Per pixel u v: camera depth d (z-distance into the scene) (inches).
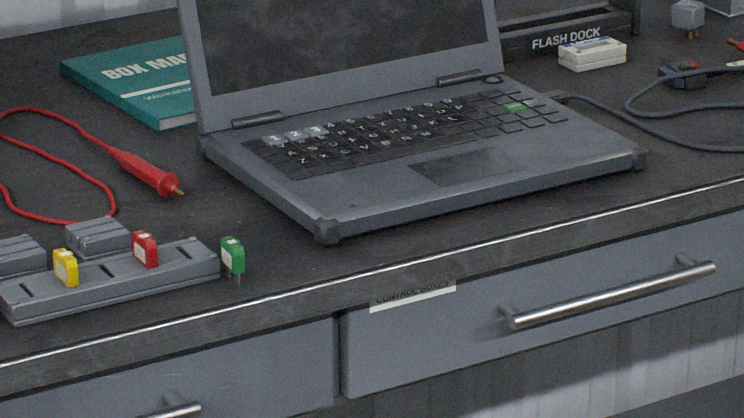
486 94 77.67
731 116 78.63
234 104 74.68
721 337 117.91
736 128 77.47
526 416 112.11
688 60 84.59
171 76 81.65
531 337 72.58
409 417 108.05
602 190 72.01
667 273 73.03
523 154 72.28
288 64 75.63
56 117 78.69
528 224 69.36
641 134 76.92
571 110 76.27
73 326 62.51
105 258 65.20
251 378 67.01
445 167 71.18
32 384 61.23
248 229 69.11
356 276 66.02
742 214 75.82
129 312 63.38
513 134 74.05
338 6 76.51
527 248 69.22
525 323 70.14
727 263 76.30
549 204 70.90
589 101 79.28
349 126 74.87
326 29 76.31
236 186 72.53
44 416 63.48
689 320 115.96
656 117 78.34
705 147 75.24
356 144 73.05
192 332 63.52
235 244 64.73
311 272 65.98
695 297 76.06
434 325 70.14
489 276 70.63
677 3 86.85
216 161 73.59
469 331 71.03
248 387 67.07
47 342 61.53
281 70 75.51
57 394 63.44
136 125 78.09
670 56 85.05
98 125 78.12
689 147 75.56
